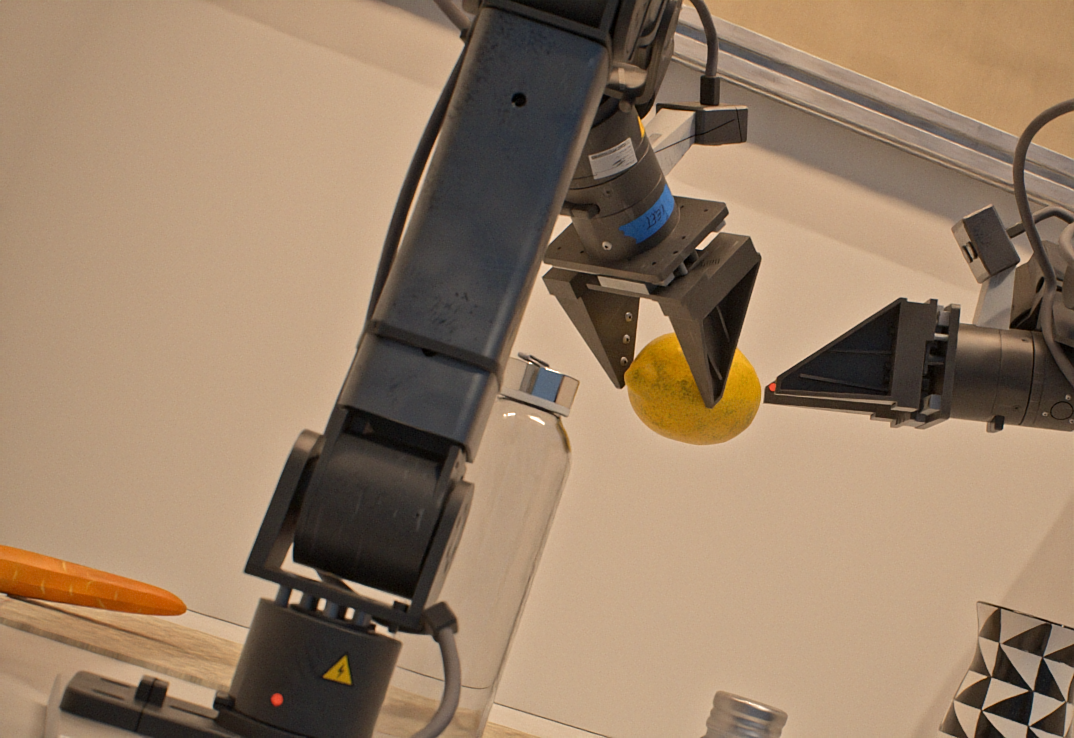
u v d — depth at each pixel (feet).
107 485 5.991
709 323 4.726
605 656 6.362
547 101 3.425
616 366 4.908
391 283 3.385
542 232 3.428
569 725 6.343
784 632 6.499
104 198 5.966
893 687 6.592
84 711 3.127
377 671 3.255
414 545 3.270
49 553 5.958
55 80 5.924
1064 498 6.715
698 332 4.616
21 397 5.927
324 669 3.207
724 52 6.265
